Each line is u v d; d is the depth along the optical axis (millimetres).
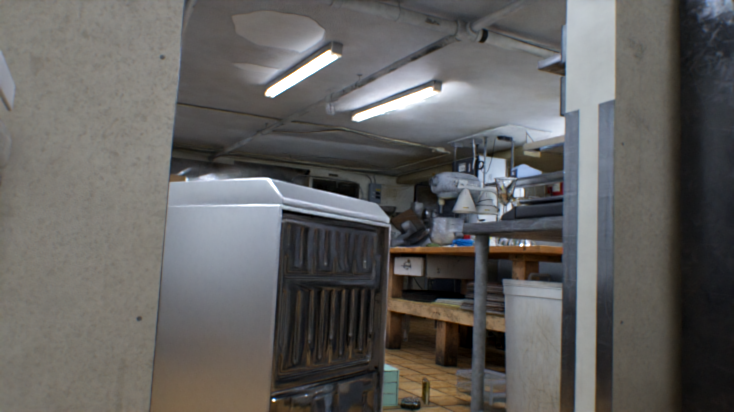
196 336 2020
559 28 3354
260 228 1924
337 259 2187
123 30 889
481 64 4002
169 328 2094
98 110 867
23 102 825
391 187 9023
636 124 1359
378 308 2482
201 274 2041
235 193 2019
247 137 6765
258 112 5602
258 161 8148
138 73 894
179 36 925
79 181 849
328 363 2150
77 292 838
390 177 8937
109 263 859
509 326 1998
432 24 3157
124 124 881
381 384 2457
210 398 1955
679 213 1402
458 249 3937
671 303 1368
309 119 5774
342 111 5411
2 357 793
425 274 4581
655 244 1359
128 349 861
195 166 7768
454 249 3981
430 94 4481
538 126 5589
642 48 1387
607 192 1329
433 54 3863
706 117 1294
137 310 871
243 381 1889
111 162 869
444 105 5043
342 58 4024
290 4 3223
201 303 2025
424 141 6500
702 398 1245
